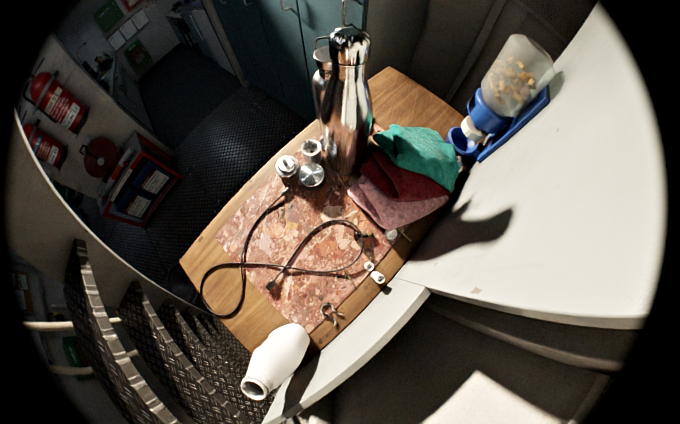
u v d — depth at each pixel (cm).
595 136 5.9
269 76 117.8
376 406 36.4
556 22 18.7
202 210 131.6
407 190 36.3
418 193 37.4
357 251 40.7
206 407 25.2
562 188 9.3
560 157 10.9
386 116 49.7
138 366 80.0
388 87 52.7
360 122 26.9
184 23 161.8
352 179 44.9
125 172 86.2
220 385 44.5
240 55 117.7
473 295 13.5
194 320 70.8
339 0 41.2
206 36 124.2
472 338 33.5
